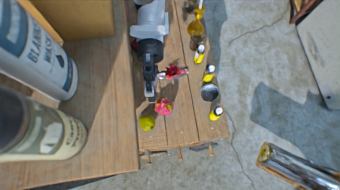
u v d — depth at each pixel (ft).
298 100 6.139
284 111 6.042
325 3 5.637
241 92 6.222
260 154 4.729
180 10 3.734
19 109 0.618
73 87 1.131
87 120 1.123
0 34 0.647
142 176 5.533
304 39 6.428
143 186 5.461
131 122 1.118
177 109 3.186
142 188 5.447
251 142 5.784
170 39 3.558
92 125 1.115
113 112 1.135
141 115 3.162
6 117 0.568
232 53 6.614
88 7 1.033
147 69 1.786
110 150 1.075
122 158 1.063
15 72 0.778
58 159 1.000
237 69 6.447
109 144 1.084
